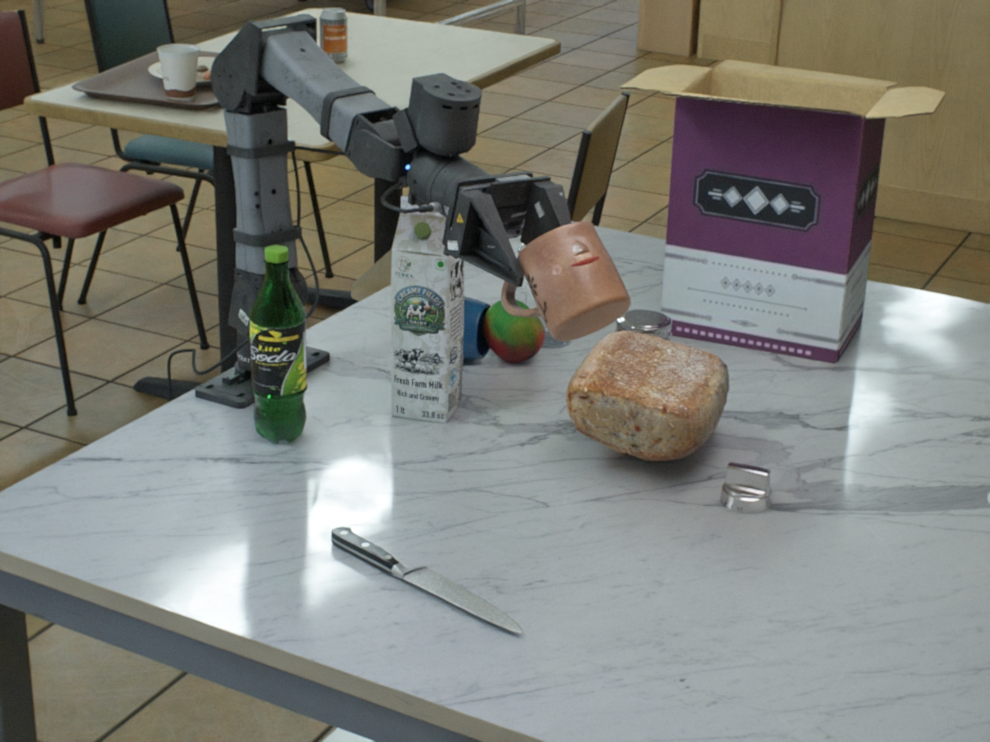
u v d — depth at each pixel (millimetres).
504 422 2069
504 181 1747
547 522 1839
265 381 1954
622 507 1876
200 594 1681
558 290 1656
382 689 1548
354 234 5309
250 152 2018
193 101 3745
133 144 4538
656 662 1593
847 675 1582
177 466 1935
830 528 1845
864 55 5481
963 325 2412
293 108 3726
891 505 1899
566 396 1937
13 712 1870
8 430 3953
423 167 1796
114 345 4437
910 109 2150
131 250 5114
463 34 4467
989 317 2444
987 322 2426
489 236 1708
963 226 5512
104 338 4478
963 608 1698
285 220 2073
